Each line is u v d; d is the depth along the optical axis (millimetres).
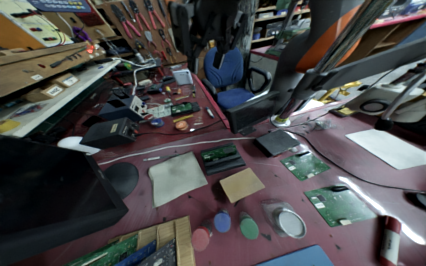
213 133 447
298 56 383
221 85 1244
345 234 213
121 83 1023
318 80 242
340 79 247
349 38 178
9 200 141
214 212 264
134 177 348
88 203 200
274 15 1175
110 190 264
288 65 441
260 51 1248
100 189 249
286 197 266
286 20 809
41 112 323
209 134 446
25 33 424
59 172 227
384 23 1271
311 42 334
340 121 406
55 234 140
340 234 214
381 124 210
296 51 383
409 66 1883
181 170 346
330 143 350
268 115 354
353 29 169
